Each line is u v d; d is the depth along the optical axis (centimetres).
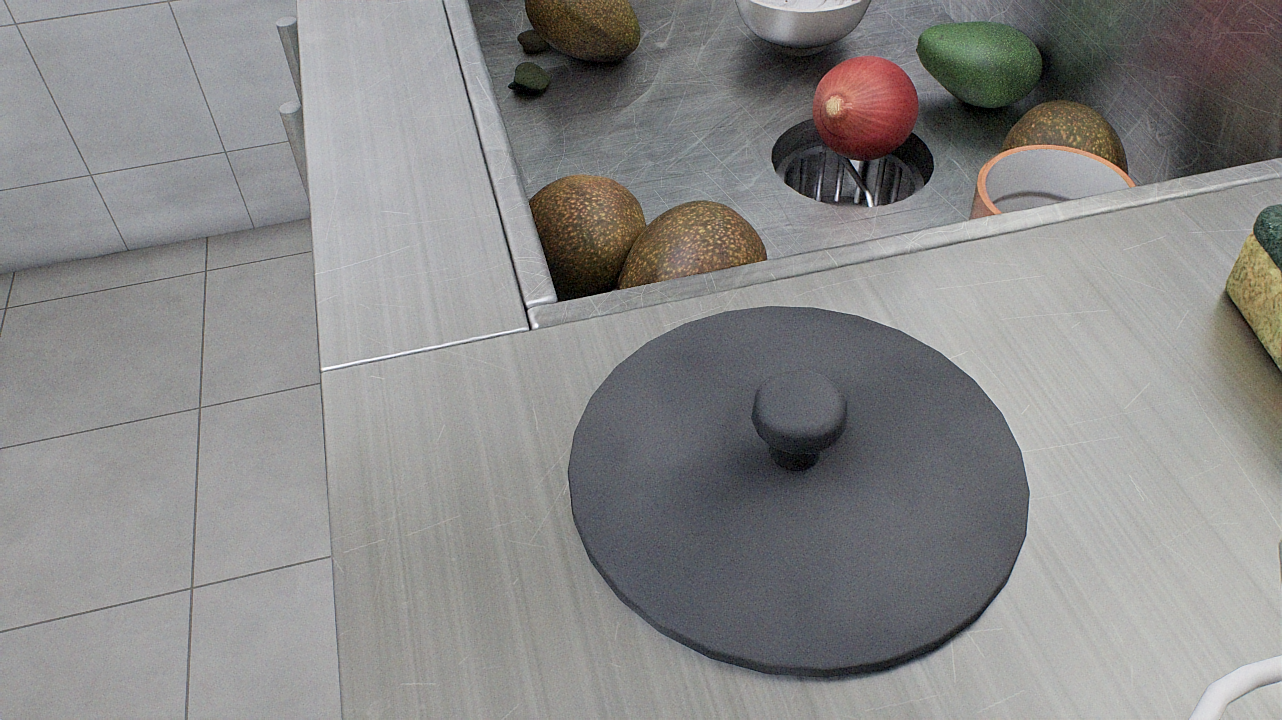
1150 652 26.0
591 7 78.8
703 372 32.1
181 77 155.4
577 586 27.9
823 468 29.3
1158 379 32.2
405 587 28.1
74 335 159.7
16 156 157.4
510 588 27.9
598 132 77.5
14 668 121.5
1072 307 34.5
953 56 74.8
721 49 84.9
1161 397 31.7
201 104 159.0
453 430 31.8
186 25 150.3
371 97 44.8
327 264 37.4
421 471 30.8
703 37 86.3
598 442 30.5
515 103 80.6
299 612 125.2
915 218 69.3
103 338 159.0
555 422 31.9
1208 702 17.3
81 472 141.2
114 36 148.9
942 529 27.9
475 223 38.6
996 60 73.5
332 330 35.0
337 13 50.0
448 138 42.5
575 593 27.8
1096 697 25.3
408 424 32.0
